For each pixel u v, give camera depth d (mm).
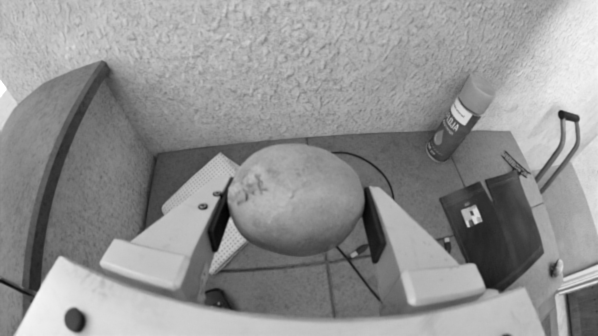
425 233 76
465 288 51
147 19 222
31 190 135
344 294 329
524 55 292
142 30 233
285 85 362
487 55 310
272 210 72
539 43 255
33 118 181
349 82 368
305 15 263
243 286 332
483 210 393
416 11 256
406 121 465
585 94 352
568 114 370
